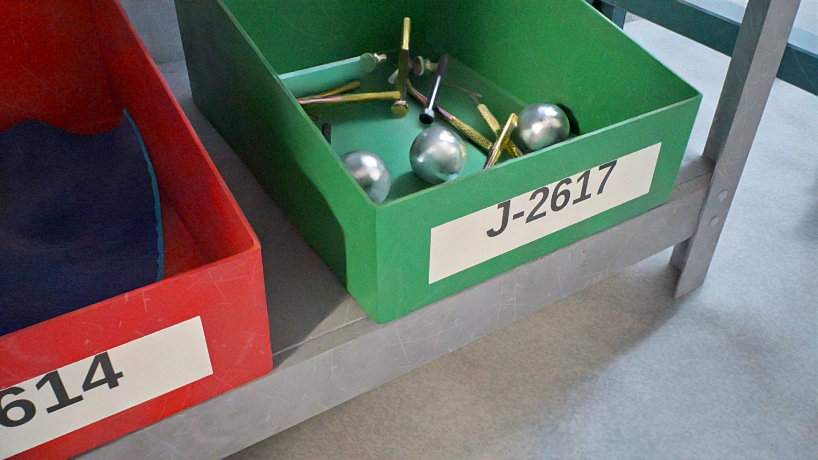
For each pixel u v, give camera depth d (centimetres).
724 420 51.7
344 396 43.8
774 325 59.7
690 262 59.9
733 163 54.8
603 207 48.0
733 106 54.9
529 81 62.4
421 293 42.3
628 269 65.2
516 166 40.6
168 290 31.9
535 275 48.3
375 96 60.8
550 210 44.8
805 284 64.0
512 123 56.4
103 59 57.5
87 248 46.0
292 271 45.9
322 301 43.8
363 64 68.6
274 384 39.6
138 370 33.4
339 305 43.5
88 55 56.9
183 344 34.1
